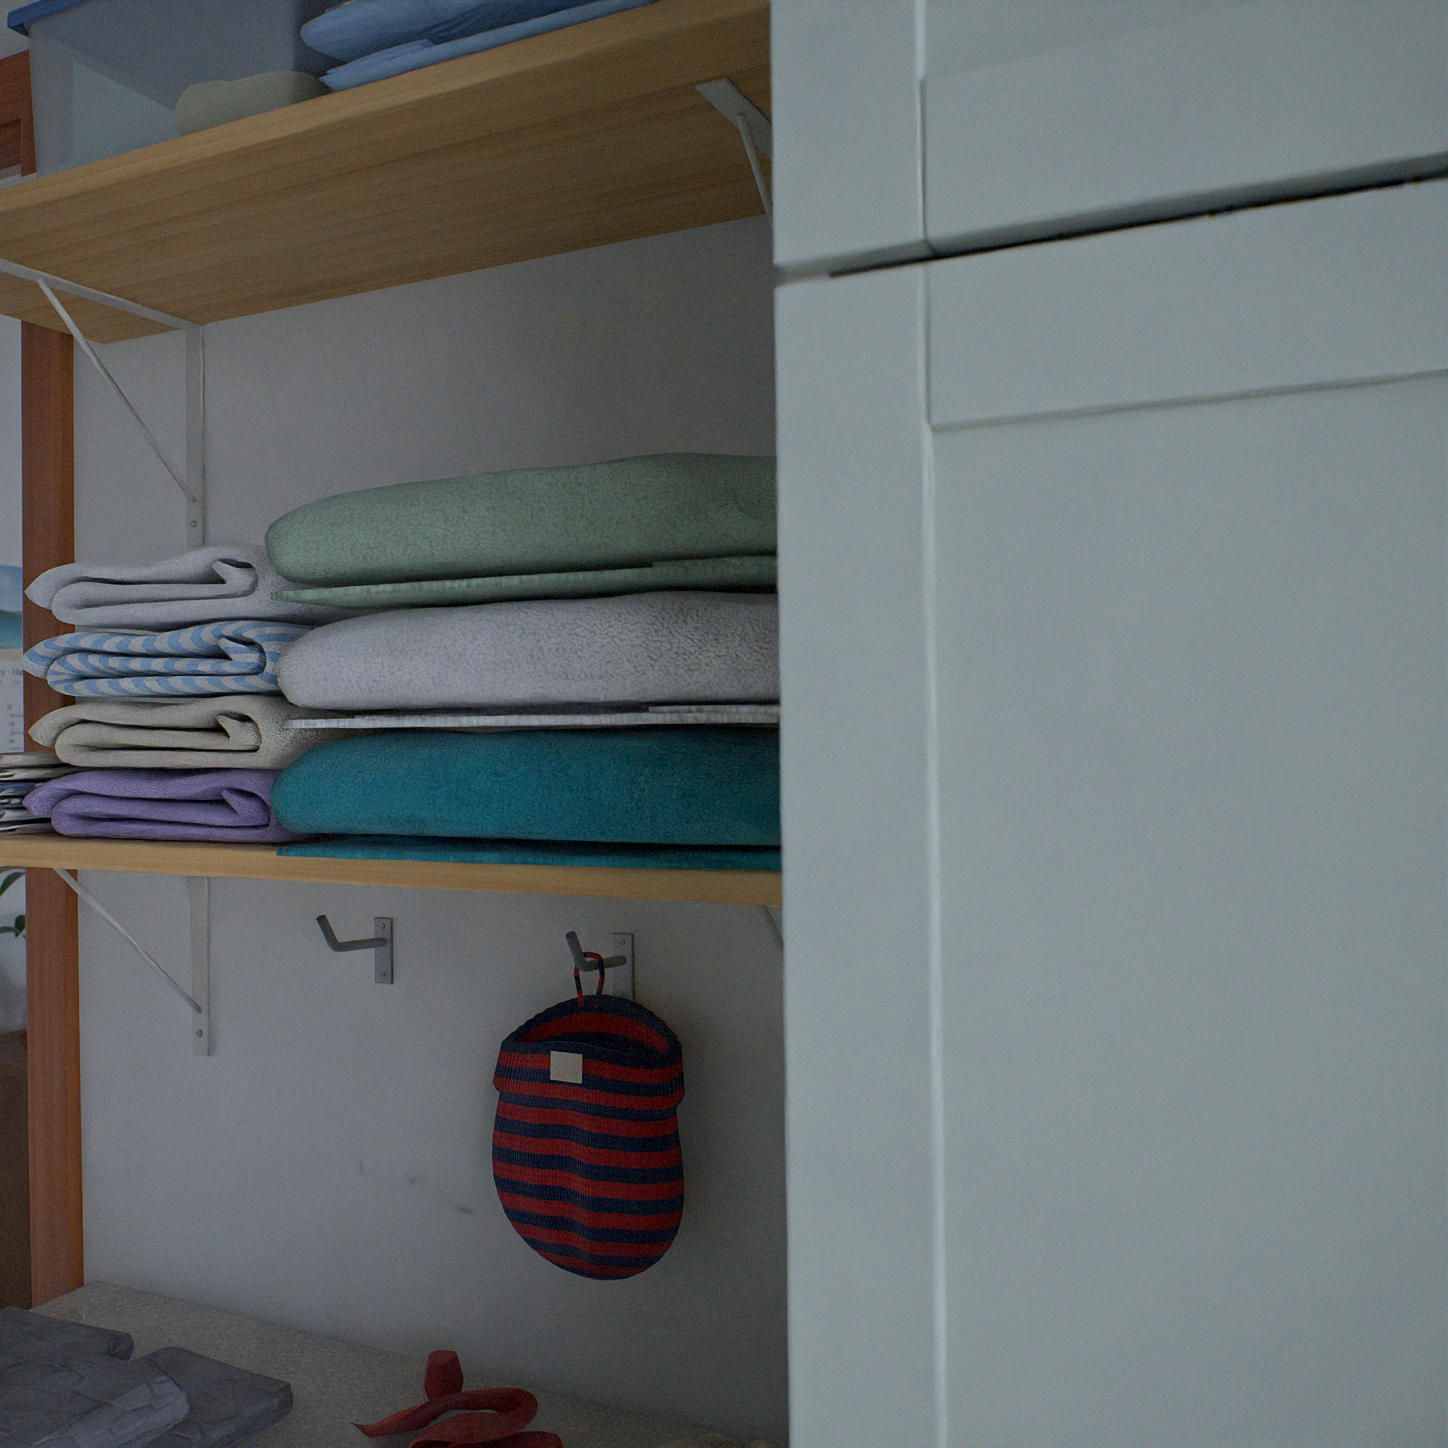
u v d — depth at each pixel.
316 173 0.875
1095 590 0.426
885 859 0.449
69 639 0.919
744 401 0.968
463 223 0.967
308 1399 1.011
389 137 0.823
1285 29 0.395
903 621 0.447
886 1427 0.449
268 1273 1.166
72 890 1.265
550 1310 1.039
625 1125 0.920
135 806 0.906
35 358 1.279
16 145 1.328
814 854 0.460
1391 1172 0.389
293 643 0.801
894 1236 0.448
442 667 0.736
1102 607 0.425
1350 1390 0.393
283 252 1.019
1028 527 0.435
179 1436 0.917
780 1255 0.954
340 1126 1.130
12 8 1.316
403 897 1.101
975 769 0.443
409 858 0.741
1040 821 0.434
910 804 0.445
